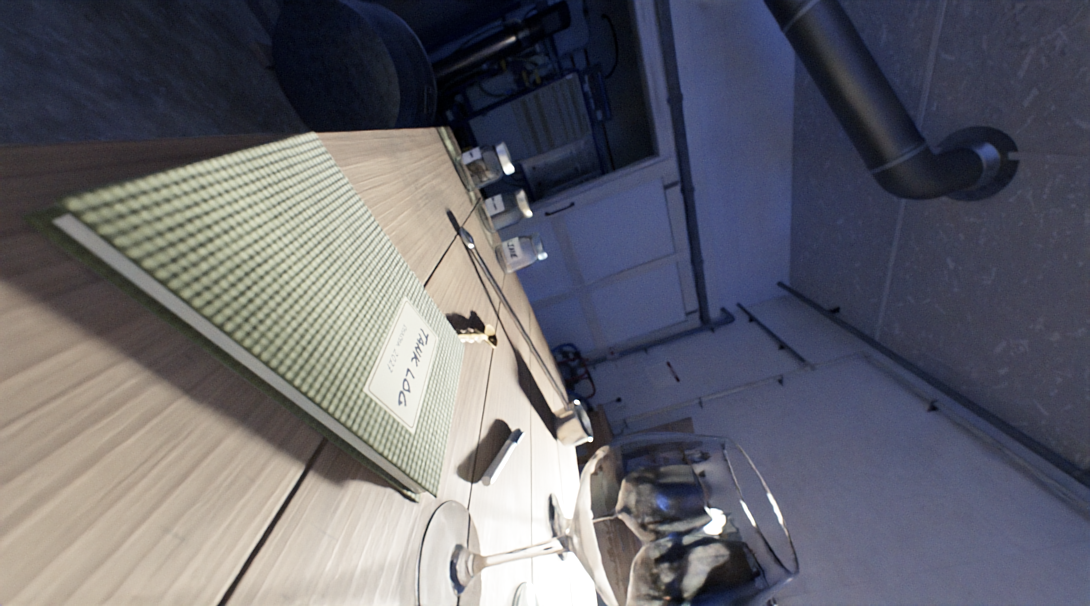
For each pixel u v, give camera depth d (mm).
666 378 2876
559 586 415
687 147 2419
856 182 2107
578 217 2673
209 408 127
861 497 1750
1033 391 1571
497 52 3195
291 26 1353
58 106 753
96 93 829
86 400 99
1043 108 1247
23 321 93
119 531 97
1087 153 1182
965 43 1396
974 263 1630
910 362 2063
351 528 168
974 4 1332
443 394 267
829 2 1438
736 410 2405
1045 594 1305
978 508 1564
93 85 828
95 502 94
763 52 2221
